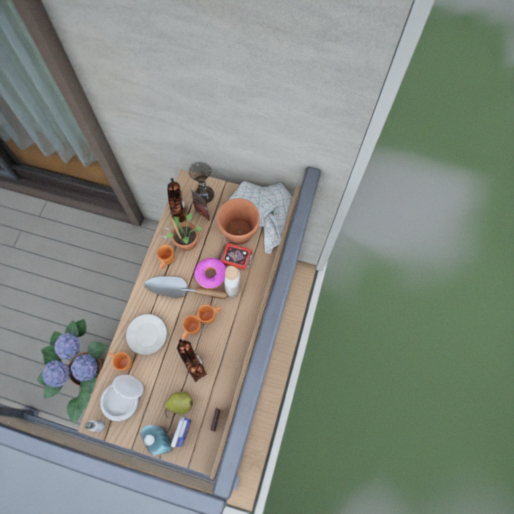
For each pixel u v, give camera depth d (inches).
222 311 61.76
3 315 89.98
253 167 67.29
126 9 46.38
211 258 62.97
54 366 73.37
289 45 44.90
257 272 63.64
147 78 55.59
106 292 91.78
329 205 70.96
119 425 56.77
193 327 60.79
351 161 59.22
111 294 91.65
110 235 95.91
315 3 39.75
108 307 90.76
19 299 91.11
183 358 54.55
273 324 55.42
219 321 61.30
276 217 65.17
